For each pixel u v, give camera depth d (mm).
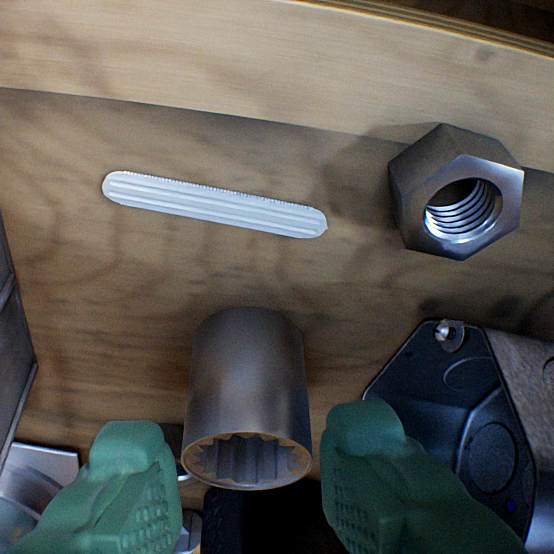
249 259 158
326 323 174
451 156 112
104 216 151
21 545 83
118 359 198
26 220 155
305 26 110
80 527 90
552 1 372
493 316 166
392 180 129
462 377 185
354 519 93
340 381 196
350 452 102
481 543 68
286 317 174
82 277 169
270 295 167
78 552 81
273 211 143
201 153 134
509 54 108
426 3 390
